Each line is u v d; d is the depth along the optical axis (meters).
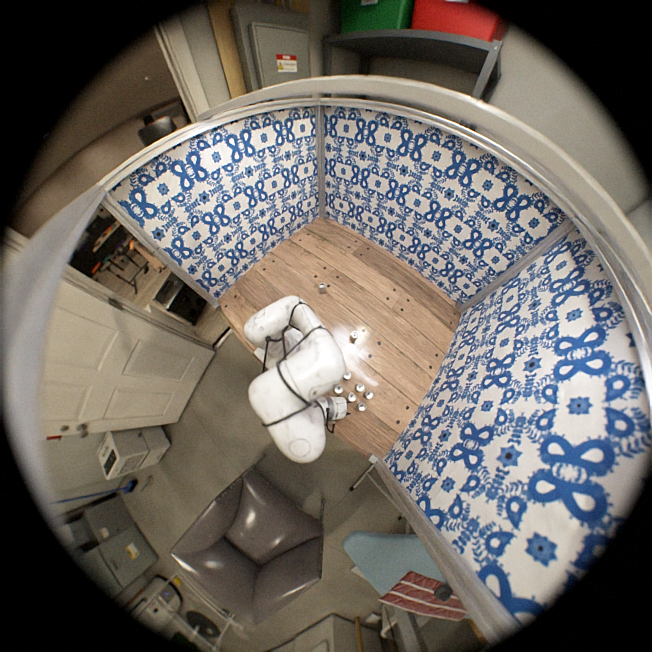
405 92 0.063
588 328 0.105
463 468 0.215
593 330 0.095
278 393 0.213
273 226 0.708
